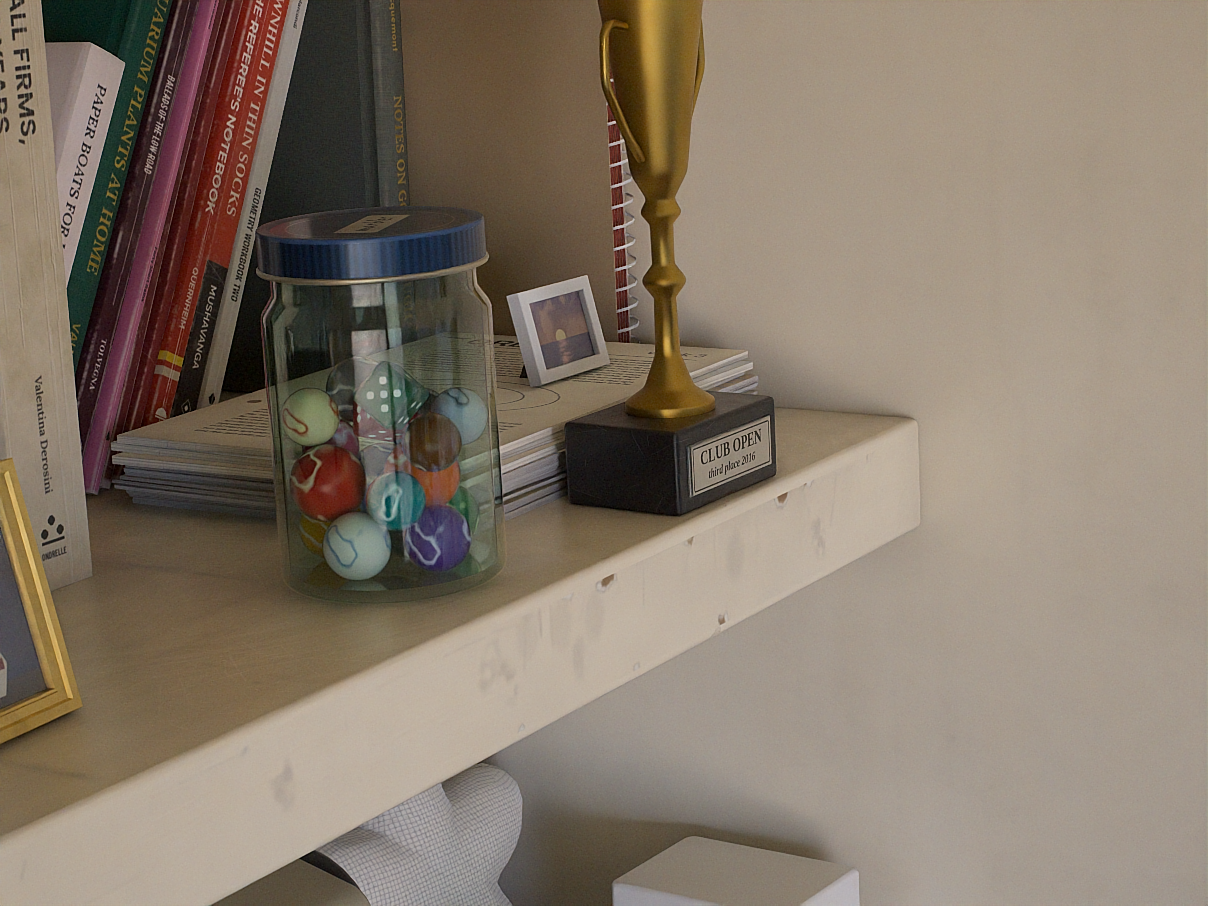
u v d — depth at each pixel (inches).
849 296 42.15
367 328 44.82
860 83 41.24
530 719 33.32
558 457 37.84
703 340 43.78
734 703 45.00
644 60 36.17
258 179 42.22
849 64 41.27
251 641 31.89
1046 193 39.98
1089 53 39.13
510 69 44.11
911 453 41.73
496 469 36.58
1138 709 40.99
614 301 43.96
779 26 41.78
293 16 42.62
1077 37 39.18
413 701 31.22
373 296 44.65
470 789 45.54
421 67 45.08
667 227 37.13
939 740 43.01
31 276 33.79
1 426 33.61
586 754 46.92
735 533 37.28
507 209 44.73
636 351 42.99
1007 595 41.79
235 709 29.38
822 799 44.47
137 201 39.88
